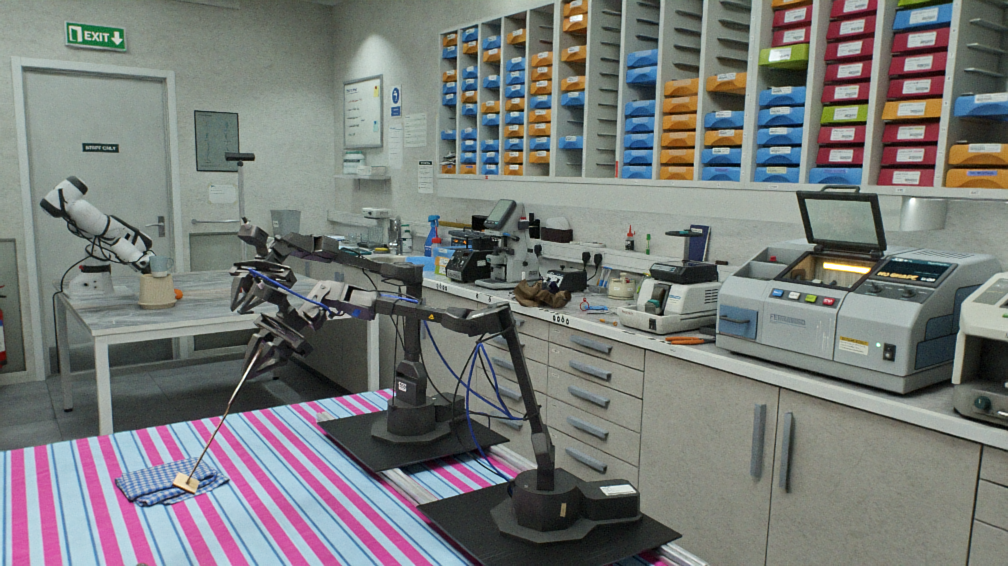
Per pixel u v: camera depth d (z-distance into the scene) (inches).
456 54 148.13
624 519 56.50
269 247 61.21
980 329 61.30
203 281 166.04
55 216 131.88
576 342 103.00
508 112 136.72
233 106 209.61
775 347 79.69
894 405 67.07
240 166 126.80
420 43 180.28
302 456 72.04
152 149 200.88
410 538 56.44
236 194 213.44
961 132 75.44
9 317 184.77
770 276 84.75
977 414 62.10
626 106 110.39
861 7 81.33
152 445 74.02
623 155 112.21
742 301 82.47
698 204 100.13
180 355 209.94
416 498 61.37
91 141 192.11
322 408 86.57
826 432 73.68
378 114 201.16
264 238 59.25
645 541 53.87
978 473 62.62
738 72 101.80
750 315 81.55
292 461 70.76
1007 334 59.68
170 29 197.39
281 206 221.67
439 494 64.23
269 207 219.59
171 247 206.06
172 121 200.29
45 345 192.29
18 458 70.03
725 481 84.53
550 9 126.71
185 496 62.53
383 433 73.84
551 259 143.55
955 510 64.10
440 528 55.53
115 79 193.40
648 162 108.71
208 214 209.63
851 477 71.83
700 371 86.39
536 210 147.10
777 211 90.20
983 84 76.91
